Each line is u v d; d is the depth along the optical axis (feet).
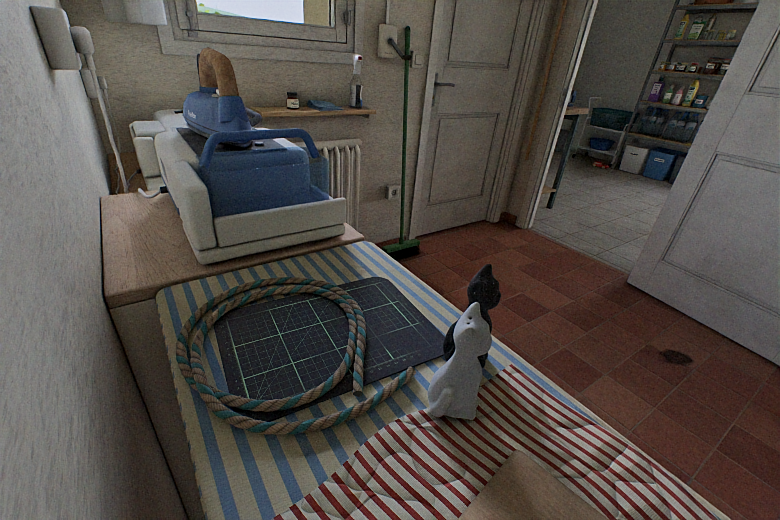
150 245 1.920
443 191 8.736
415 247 7.966
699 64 14.212
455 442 1.056
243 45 4.956
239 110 2.057
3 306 0.605
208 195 1.628
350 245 2.075
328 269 1.836
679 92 14.113
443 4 6.312
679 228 6.694
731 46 13.335
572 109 9.513
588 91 17.738
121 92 4.499
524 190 9.521
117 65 4.369
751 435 4.614
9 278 0.659
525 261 8.221
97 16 4.094
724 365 5.702
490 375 1.296
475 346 0.964
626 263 8.477
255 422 1.031
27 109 1.141
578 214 11.059
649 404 4.938
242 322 1.435
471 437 1.073
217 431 1.040
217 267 1.781
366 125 6.573
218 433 1.035
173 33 4.523
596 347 5.862
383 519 0.870
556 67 8.130
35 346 0.692
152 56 4.510
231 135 1.754
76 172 1.773
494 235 9.321
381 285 1.728
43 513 0.549
